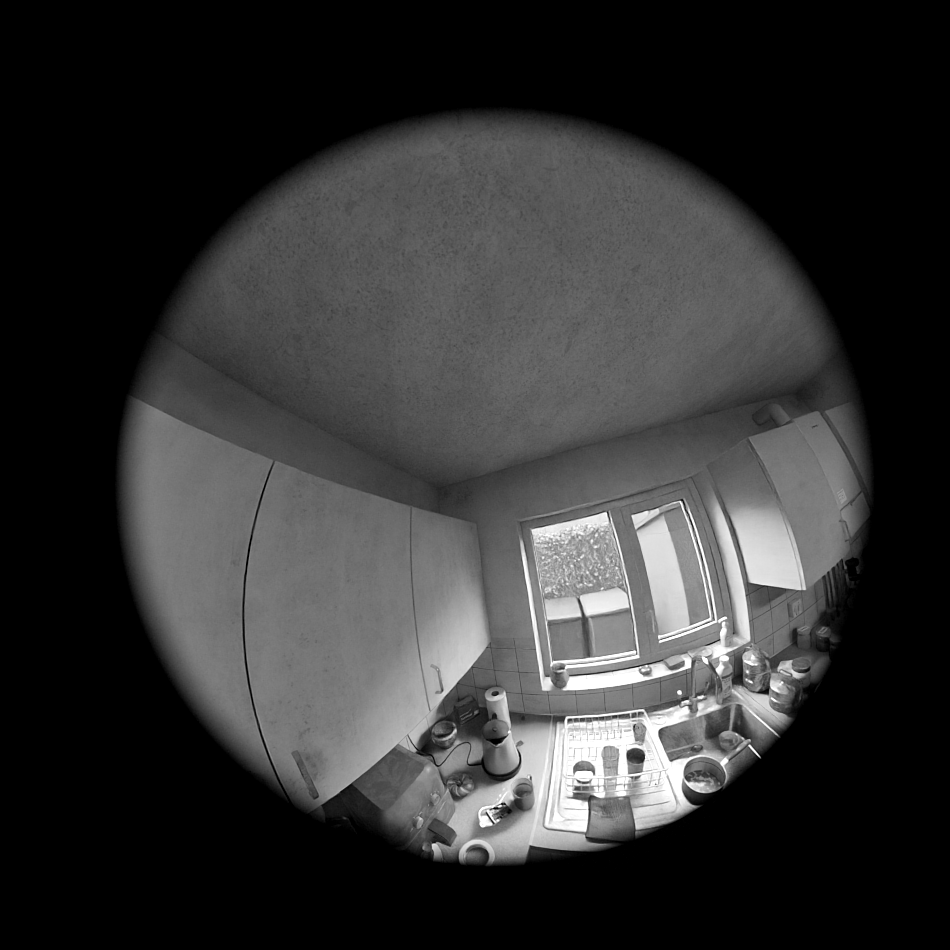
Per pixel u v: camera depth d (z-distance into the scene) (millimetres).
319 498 281
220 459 113
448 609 562
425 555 552
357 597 295
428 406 565
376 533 401
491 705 521
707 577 569
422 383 474
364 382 416
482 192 95
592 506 954
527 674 660
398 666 300
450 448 828
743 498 427
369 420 559
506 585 878
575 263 210
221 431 194
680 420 761
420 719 257
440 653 440
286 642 136
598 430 826
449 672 432
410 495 972
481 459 970
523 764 273
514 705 602
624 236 138
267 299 124
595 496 859
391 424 606
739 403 565
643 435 844
